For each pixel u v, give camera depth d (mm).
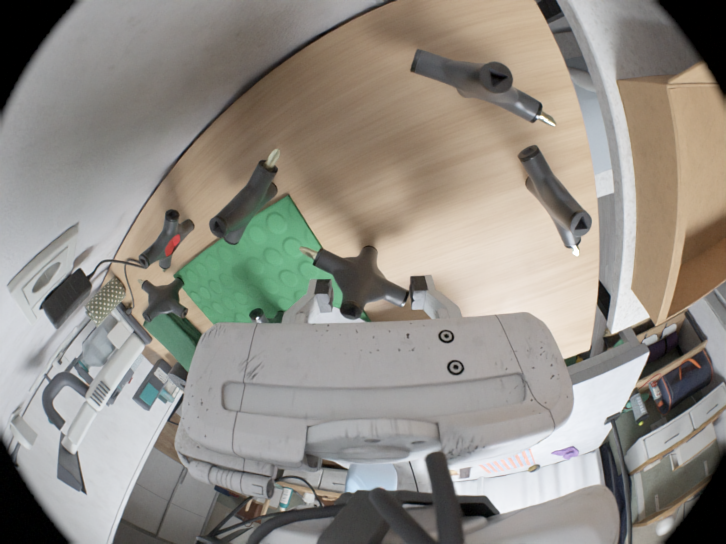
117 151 98
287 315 153
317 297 169
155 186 217
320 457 110
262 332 133
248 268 247
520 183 160
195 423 92
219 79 117
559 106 121
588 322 215
